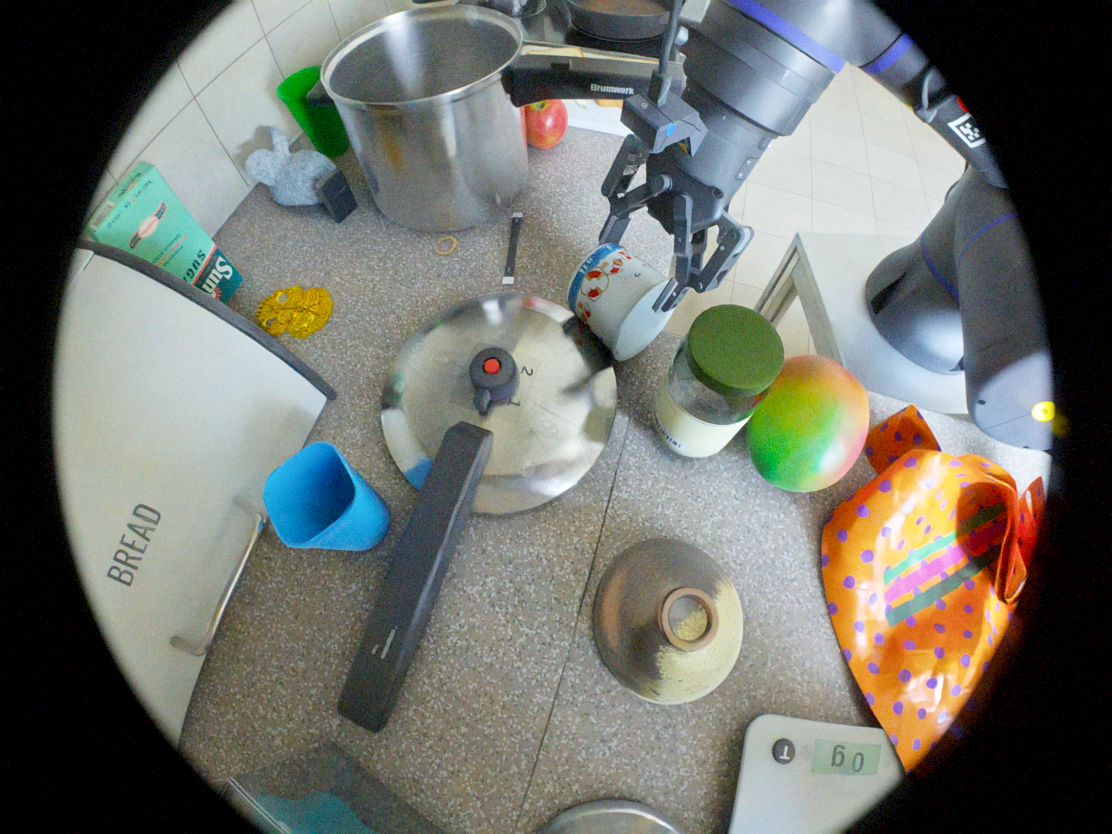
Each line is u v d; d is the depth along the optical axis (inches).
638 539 14.74
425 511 13.49
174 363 12.08
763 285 63.73
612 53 27.83
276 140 20.36
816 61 9.58
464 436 14.30
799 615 13.52
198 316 12.67
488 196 20.05
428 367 16.31
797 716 12.25
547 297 19.17
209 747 11.94
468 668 13.20
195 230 16.78
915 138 80.99
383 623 12.37
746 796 10.85
